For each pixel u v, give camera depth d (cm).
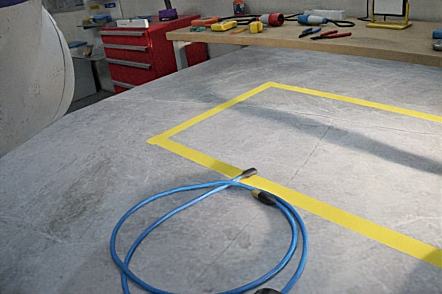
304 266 37.1
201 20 179.4
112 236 44.5
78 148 71.5
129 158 64.6
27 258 43.1
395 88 79.3
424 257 35.3
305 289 34.4
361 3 159.3
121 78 263.6
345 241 39.5
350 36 124.9
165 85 102.4
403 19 148.0
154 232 45.3
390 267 35.0
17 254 43.9
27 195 57.2
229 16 209.7
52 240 45.9
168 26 223.3
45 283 38.9
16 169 66.7
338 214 43.8
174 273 38.6
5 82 25.0
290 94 83.2
